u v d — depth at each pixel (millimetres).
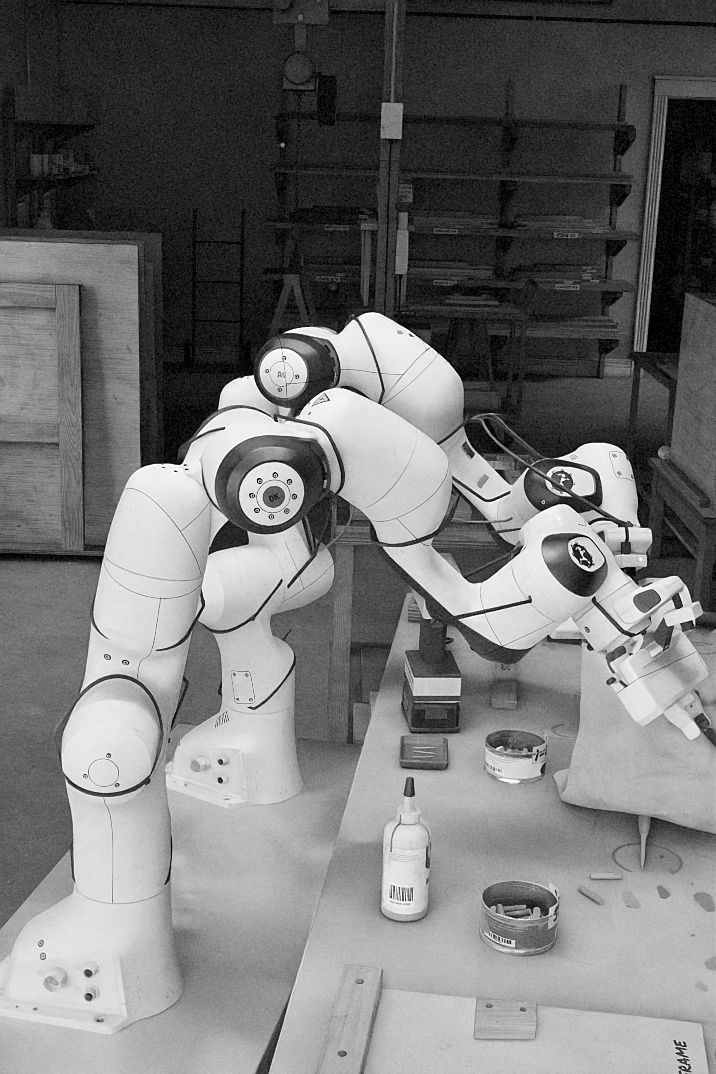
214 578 2057
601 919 1662
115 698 1550
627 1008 1493
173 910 1880
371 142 10593
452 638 2515
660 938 1627
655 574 6013
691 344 5780
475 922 1646
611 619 1723
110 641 1554
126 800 1527
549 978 1541
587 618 1744
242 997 1697
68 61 10433
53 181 9698
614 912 1678
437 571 1683
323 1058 1327
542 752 2008
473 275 10467
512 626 1697
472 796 1961
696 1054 1392
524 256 10818
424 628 2164
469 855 1799
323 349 1985
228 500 1471
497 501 2086
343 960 1561
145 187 10672
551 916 1583
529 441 8575
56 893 1912
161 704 1604
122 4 10265
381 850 1804
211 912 1879
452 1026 1422
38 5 9703
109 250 5566
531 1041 1403
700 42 10416
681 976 1554
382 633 5186
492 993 1511
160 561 1515
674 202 14914
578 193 10697
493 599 1705
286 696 2177
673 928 1648
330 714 3669
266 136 10578
